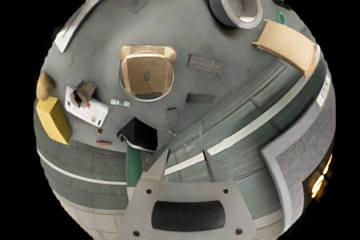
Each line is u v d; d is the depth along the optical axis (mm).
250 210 145
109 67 147
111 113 238
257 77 261
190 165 345
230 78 259
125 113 256
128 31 111
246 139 240
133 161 338
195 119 379
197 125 390
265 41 135
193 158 343
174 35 142
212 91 284
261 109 231
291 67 166
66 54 66
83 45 84
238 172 221
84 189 355
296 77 153
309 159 56
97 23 69
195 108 326
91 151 614
